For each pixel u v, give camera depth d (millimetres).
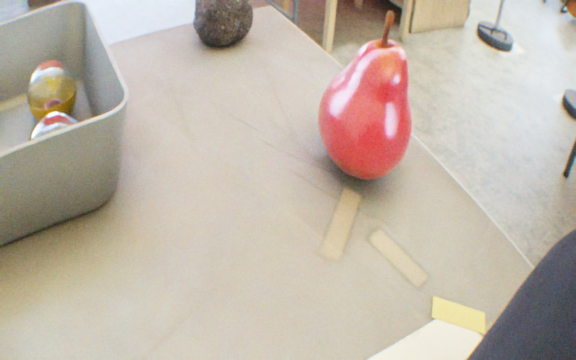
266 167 359
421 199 340
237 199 335
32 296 274
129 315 269
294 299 279
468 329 262
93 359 248
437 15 2330
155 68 460
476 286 285
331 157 340
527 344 107
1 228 285
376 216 327
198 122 397
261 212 327
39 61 413
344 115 313
